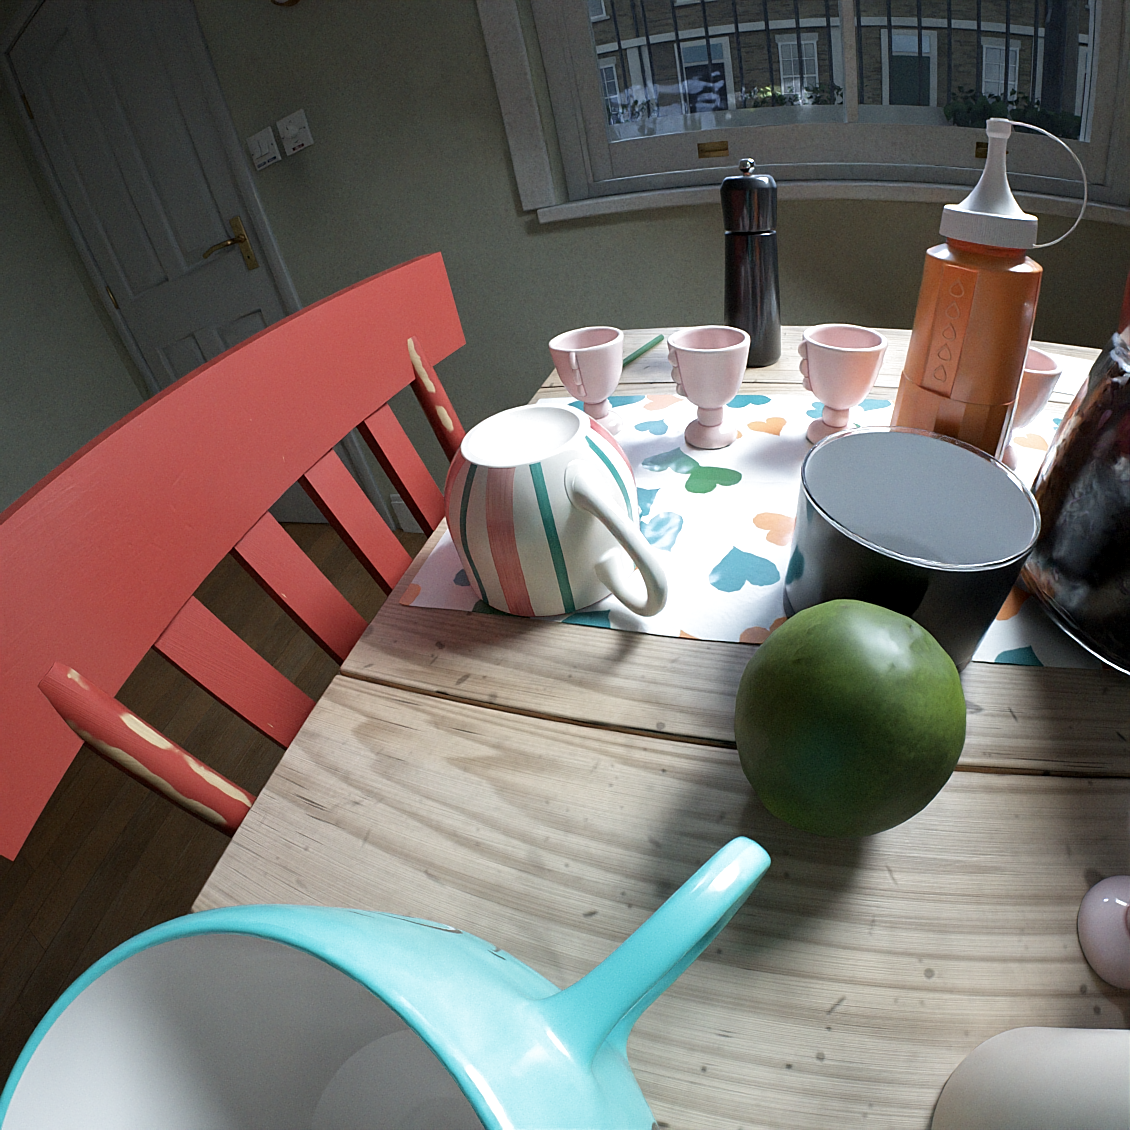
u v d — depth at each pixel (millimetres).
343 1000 100
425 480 398
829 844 146
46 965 730
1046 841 120
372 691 238
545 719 213
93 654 171
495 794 188
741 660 210
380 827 184
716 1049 109
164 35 751
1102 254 565
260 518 271
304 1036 99
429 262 372
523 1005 66
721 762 178
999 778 142
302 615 287
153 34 757
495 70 722
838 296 837
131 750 175
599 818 173
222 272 1217
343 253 1092
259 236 1098
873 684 112
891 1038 97
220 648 237
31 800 135
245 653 249
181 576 218
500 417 258
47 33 740
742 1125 92
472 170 886
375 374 346
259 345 253
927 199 636
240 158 951
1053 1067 57
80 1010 56
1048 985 90
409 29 703
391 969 60
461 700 227
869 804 111
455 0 651
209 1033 81
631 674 217
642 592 251
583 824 172
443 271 389
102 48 785
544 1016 64
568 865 162
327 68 782
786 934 129
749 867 79
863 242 753
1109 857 107
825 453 205
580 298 1020
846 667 117
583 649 233
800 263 824
